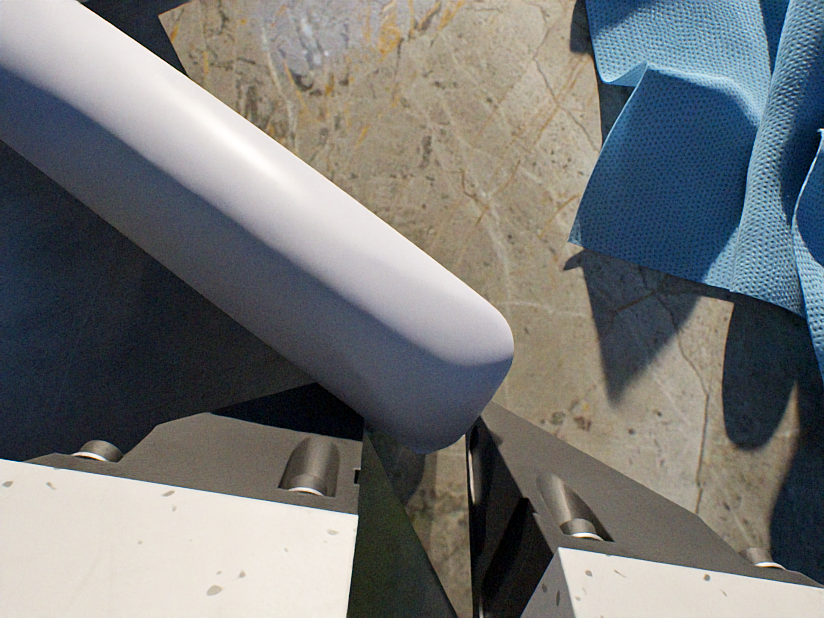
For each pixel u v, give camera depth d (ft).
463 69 0.734
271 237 0.291
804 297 0.589
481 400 0.320
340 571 0.190
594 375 0.664
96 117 0.299
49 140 0.311
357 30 0.742
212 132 0.305
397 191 0.702
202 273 0.305
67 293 0.677
